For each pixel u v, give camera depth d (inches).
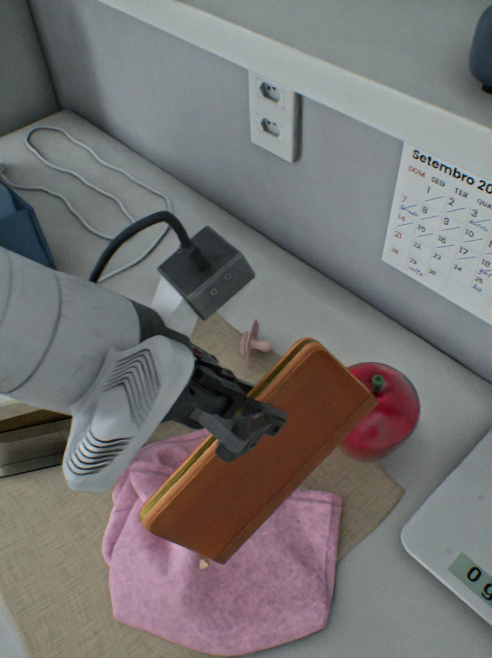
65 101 46.30
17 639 21.18
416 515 23.00
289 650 20.66
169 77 33.64
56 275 11.46
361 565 22.50
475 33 10.58
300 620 20.58
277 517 23.08
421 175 23.81
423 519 22.88
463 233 23.88
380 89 11.66
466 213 23.21
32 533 23.73
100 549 23.21
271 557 22.02
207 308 13.11
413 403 22.53
